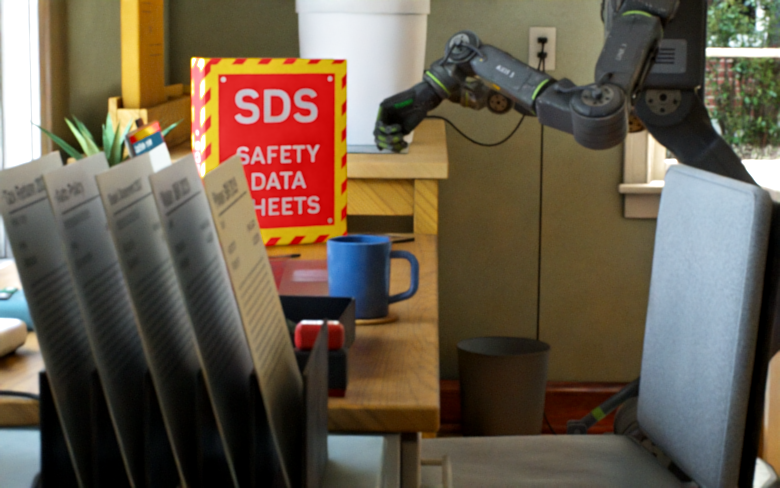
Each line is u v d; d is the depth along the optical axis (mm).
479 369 4016
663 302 2419
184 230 1238
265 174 2629
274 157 2632
